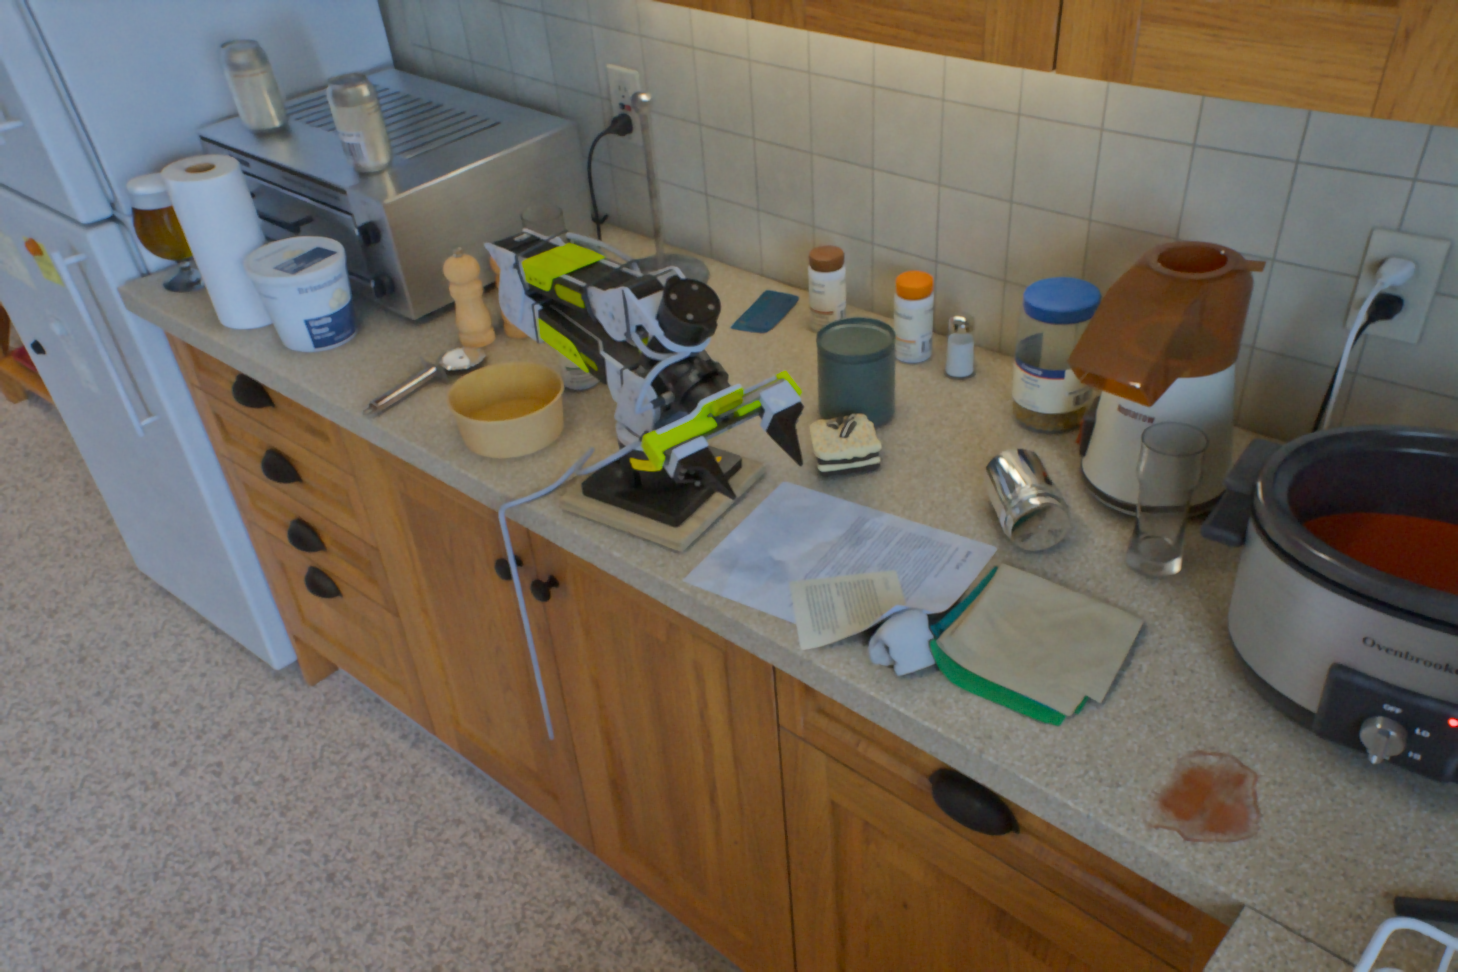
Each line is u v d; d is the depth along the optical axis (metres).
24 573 2.995
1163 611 1.283
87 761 2.500
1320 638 1.071
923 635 1.226
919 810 1.334
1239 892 1.021
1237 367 1.497
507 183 1.919
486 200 1.900
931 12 1.168
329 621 2.338
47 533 3.116
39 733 2.573
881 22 1.208
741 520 1.453
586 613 1.647
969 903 1.362
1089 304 1.458
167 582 2.794
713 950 2.047
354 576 2.133
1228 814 1.079
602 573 1.547
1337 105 0.982
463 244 1.895
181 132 2.072
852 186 1.748
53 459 3.381
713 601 1.340
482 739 2.135
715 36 1.787
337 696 2.586
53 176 1.987
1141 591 1.309
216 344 1.900
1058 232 1.565
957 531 1.409
